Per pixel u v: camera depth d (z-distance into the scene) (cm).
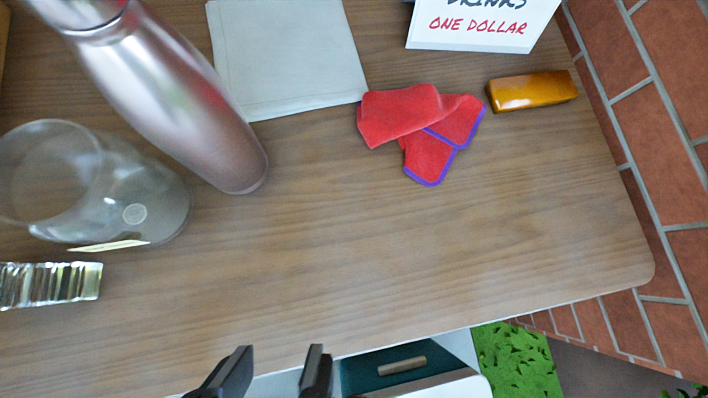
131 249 30.7
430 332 31.9
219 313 30.1
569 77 40.8
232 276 31.1
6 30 35.1
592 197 38.4
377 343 31.0
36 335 27.9
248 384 15.3
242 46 38.2
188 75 16.0
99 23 11.5
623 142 41.6
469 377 66.3
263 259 31.9
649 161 38.7
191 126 18.1
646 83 37.6
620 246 37.0
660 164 37.5
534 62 43.1
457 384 65.6
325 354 15.3
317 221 33.6
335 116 37.3
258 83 37.1
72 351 27.9
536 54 43.5
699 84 32.5
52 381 27.1
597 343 50.9
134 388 27.7
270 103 36.6
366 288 32.3
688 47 32.9
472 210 36.0
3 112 32.9
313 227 33.4
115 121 34.0
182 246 31.4
